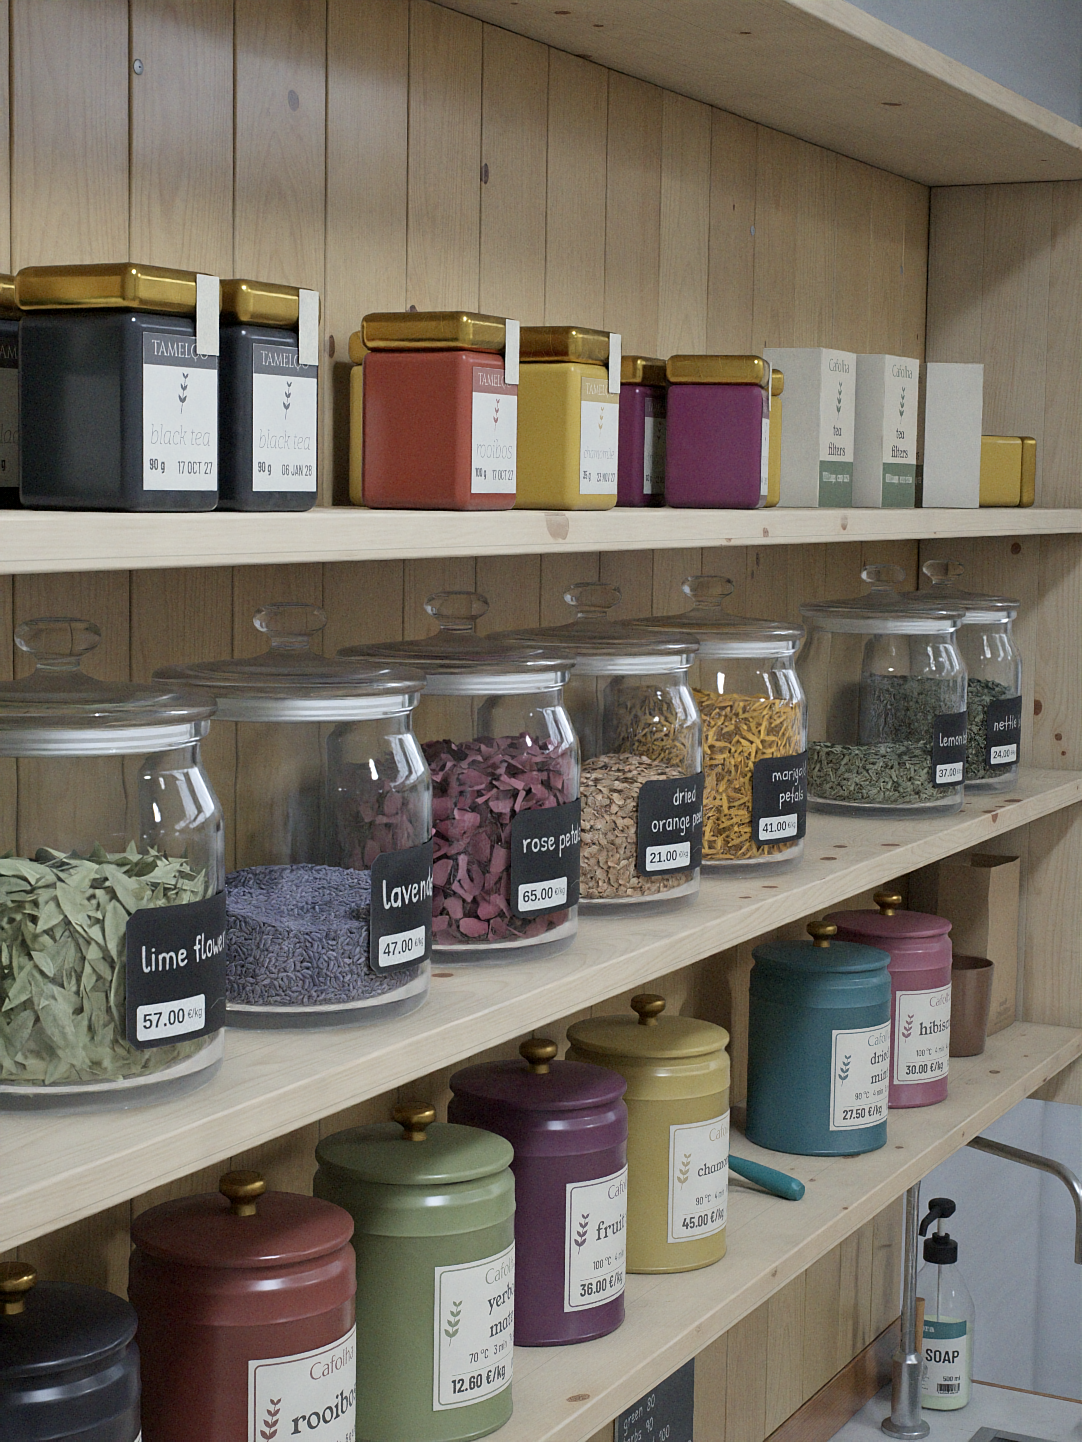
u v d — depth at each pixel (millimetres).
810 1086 1903
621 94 1754
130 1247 1306
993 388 2370
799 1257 1683
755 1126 1940
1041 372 2346
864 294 2236
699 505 1627
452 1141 1355
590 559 1755
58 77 1190
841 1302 2351
